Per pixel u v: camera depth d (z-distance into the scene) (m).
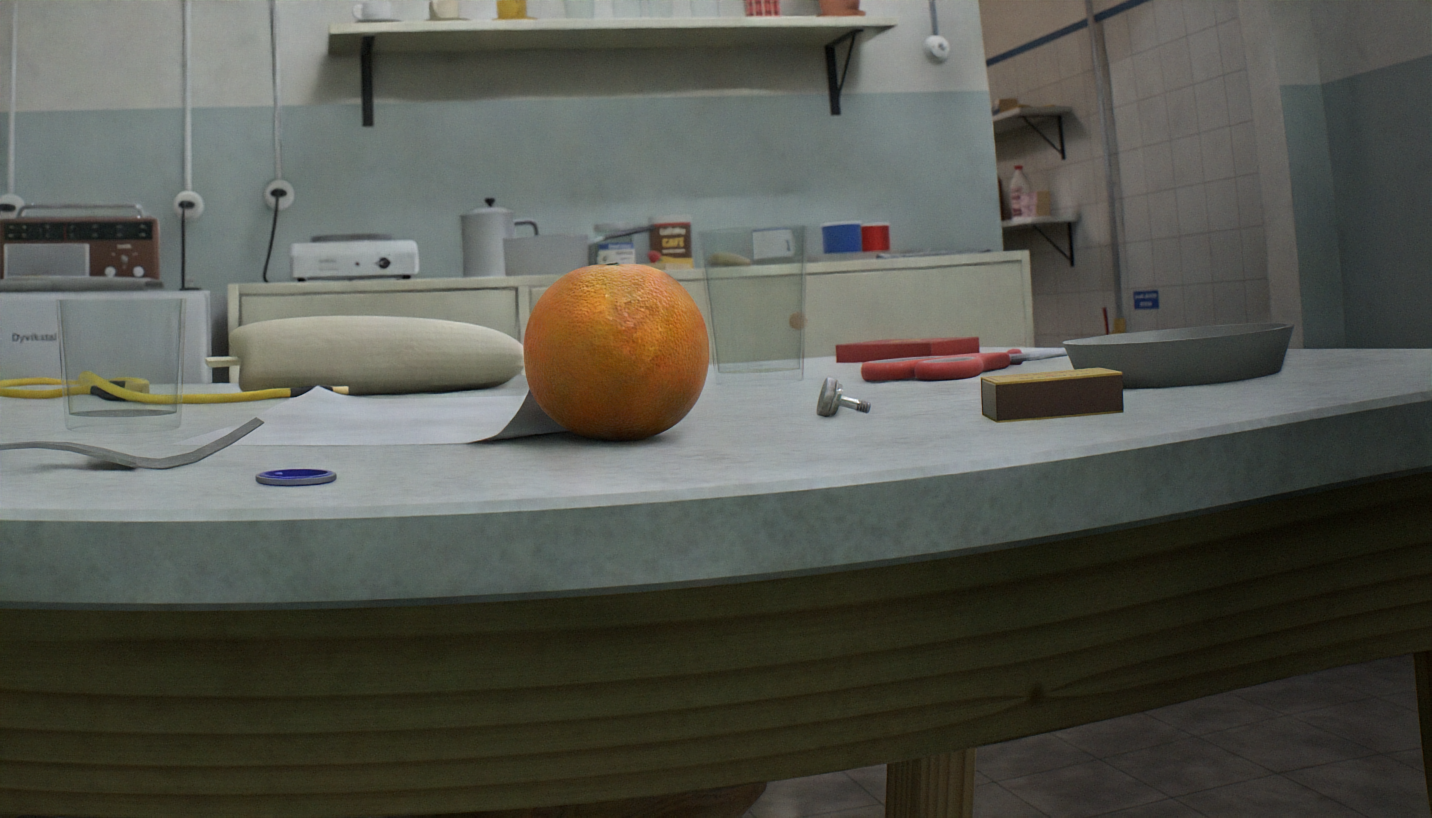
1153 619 0.383
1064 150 4.064
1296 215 2.703
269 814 0.366
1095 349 0.532
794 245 2.518
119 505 0.355
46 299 1.952
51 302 1.951
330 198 2.634
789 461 0.395
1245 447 0.357
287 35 2.689
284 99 2.666
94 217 2.372
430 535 0.346
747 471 0.379
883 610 0.382
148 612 0.376
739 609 0.381
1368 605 0.385
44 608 0.341
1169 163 3.452
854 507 0.351
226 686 0.372
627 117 2.684
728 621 0.381
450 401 0.744
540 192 2.650
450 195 2.643
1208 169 3.254
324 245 2.175
